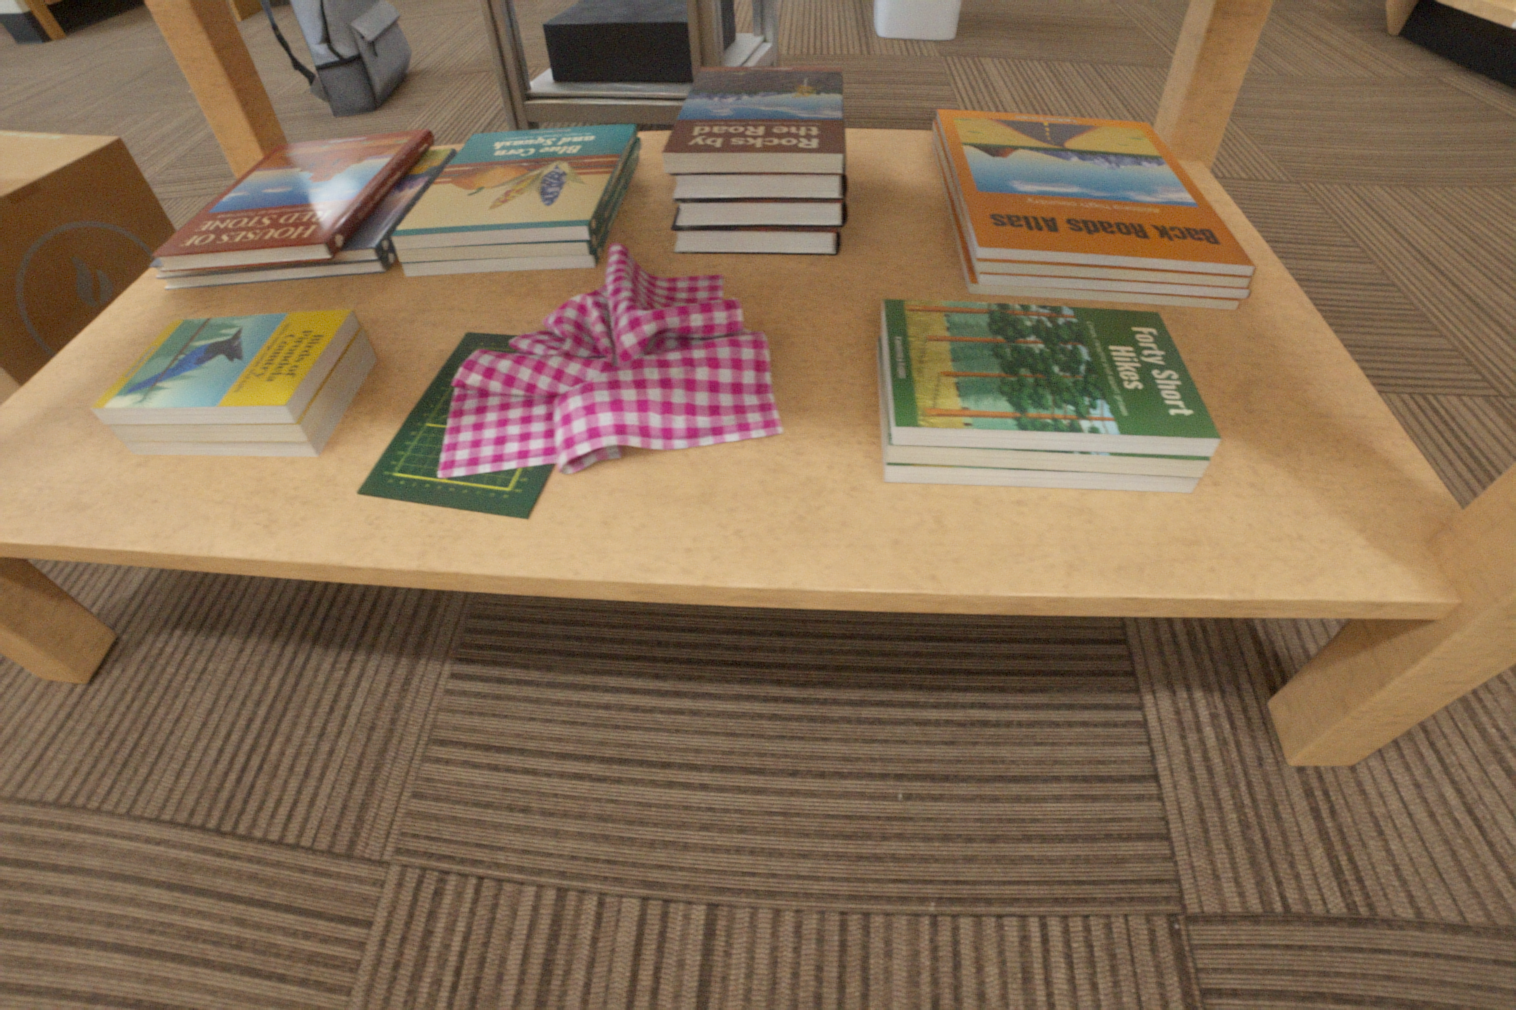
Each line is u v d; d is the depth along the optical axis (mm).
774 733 611
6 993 490
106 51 2453
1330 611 412
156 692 656
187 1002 481
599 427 491
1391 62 1622
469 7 2296
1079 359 485
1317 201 1163
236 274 713
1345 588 407
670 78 1192
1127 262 579
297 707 643
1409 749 549
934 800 564
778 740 607
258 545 480
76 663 652
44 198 793
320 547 476
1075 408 453
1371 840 507
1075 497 467
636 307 539
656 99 1175
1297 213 1136
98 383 624
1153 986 460
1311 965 458
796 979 485
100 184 848
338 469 523
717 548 458
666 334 549
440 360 599
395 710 639
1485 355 873
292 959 500
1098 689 614
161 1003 481
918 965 485
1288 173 1235
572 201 675
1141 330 503
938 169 772
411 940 510
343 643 687
